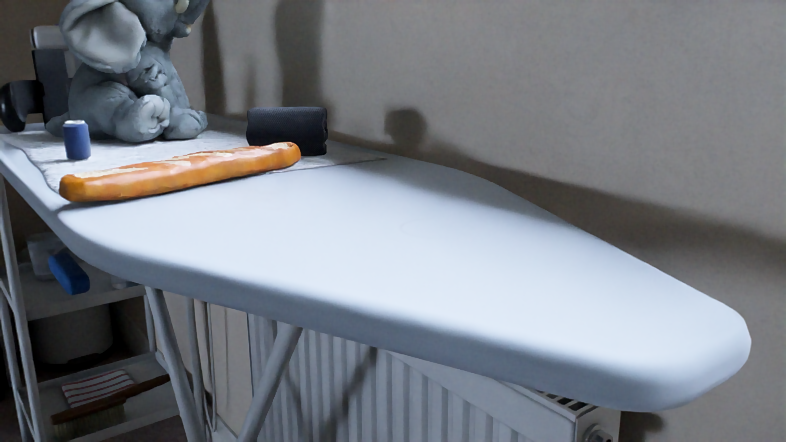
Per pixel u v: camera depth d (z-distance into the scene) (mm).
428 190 593
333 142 862
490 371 313
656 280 373
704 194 540
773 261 505
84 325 2085
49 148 826
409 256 417
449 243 442
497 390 633
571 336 305
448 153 785
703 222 545
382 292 359
